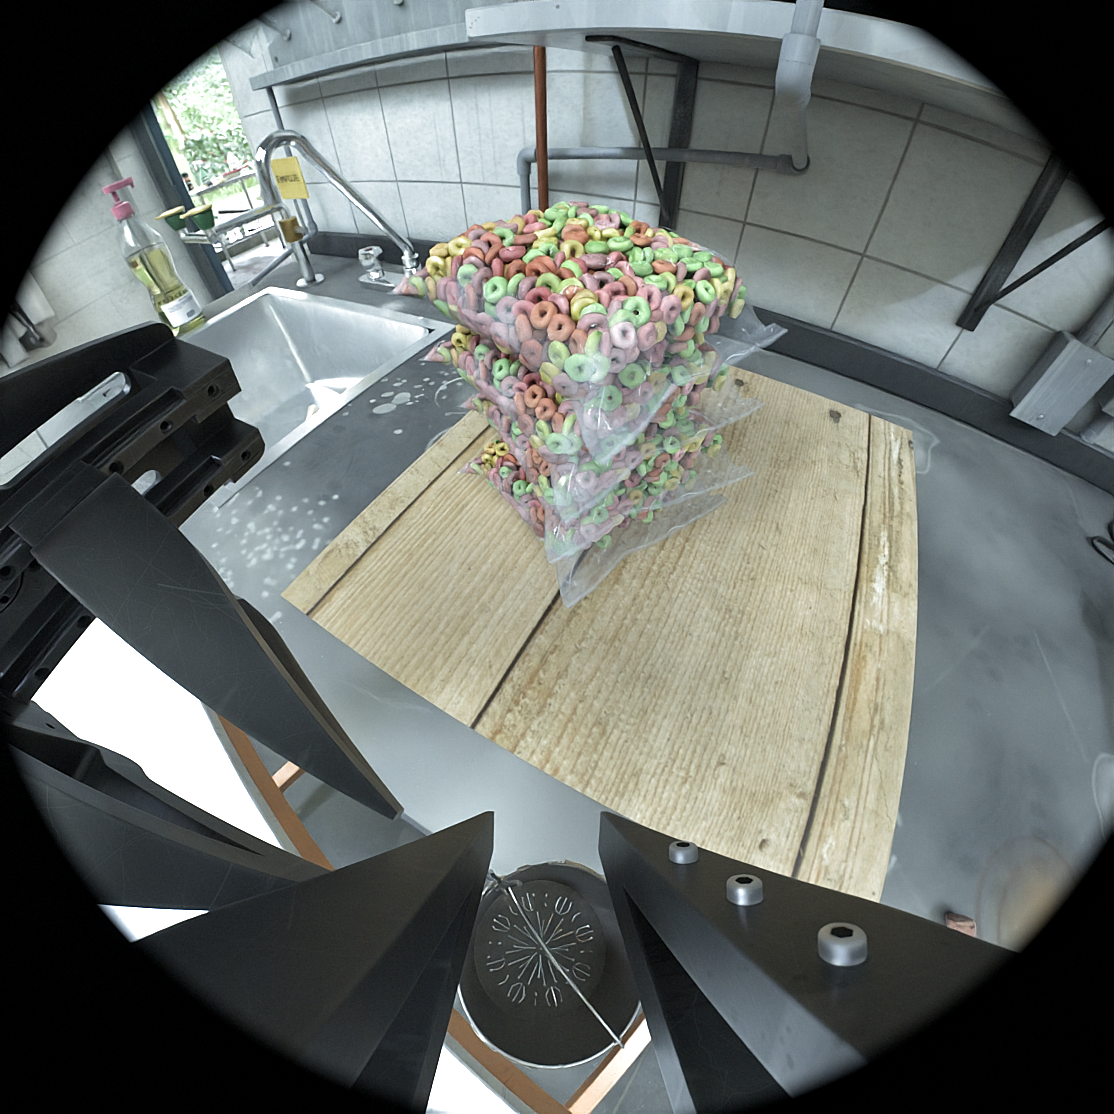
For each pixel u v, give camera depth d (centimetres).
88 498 5.2
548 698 26.3
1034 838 19.6
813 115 33.3
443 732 24.9
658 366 23.4
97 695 27.7
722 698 26.4
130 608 5.1
